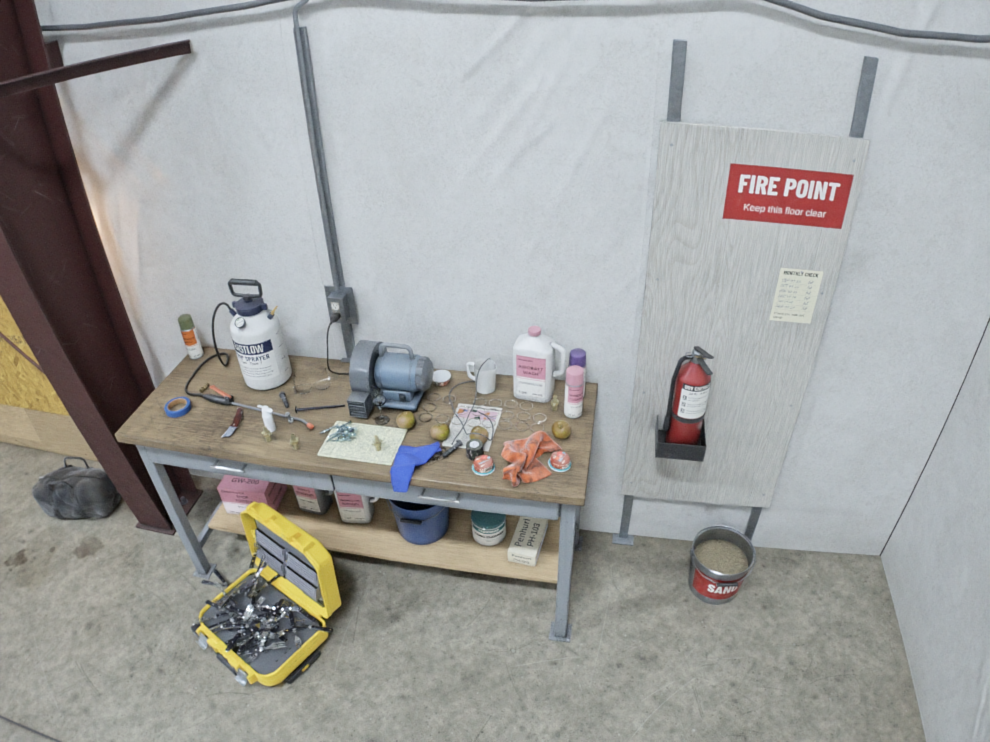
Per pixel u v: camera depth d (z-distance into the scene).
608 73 1.960
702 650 2.593
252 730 2.322
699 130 1.964
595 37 1.905
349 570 2.973
